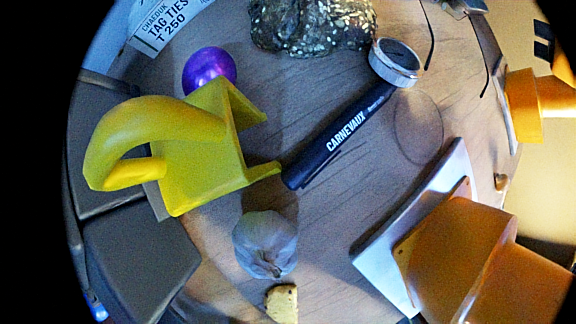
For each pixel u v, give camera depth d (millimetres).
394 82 101
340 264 135
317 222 126
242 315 129
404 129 127
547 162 167
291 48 90
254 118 84
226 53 71
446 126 135
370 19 84
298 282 132
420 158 134
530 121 108
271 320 135
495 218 71
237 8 86
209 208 110
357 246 135
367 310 153
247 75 101
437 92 128
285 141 114
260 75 103
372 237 131
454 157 128
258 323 134
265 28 81
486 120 149
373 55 97
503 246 59
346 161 123
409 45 117
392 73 94
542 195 210
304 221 124
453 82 131
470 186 132
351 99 117
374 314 157
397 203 136
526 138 139
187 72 58
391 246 127
